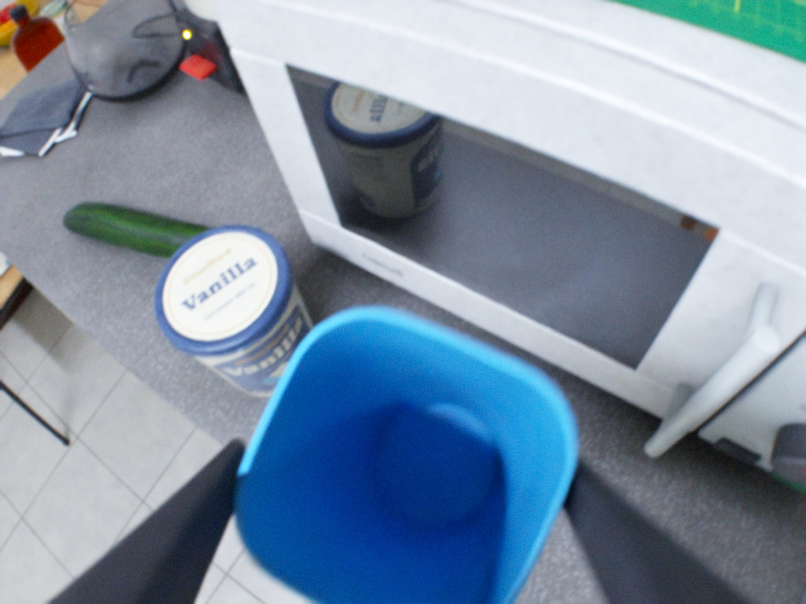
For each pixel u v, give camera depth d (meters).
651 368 0.331
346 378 0.149
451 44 0.218
